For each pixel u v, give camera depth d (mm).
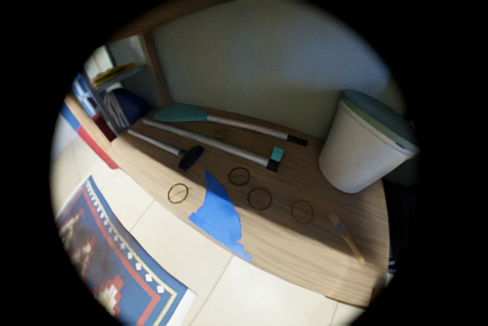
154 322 274
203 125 576
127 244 451
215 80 571
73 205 556
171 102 800
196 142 503
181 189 376
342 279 204
